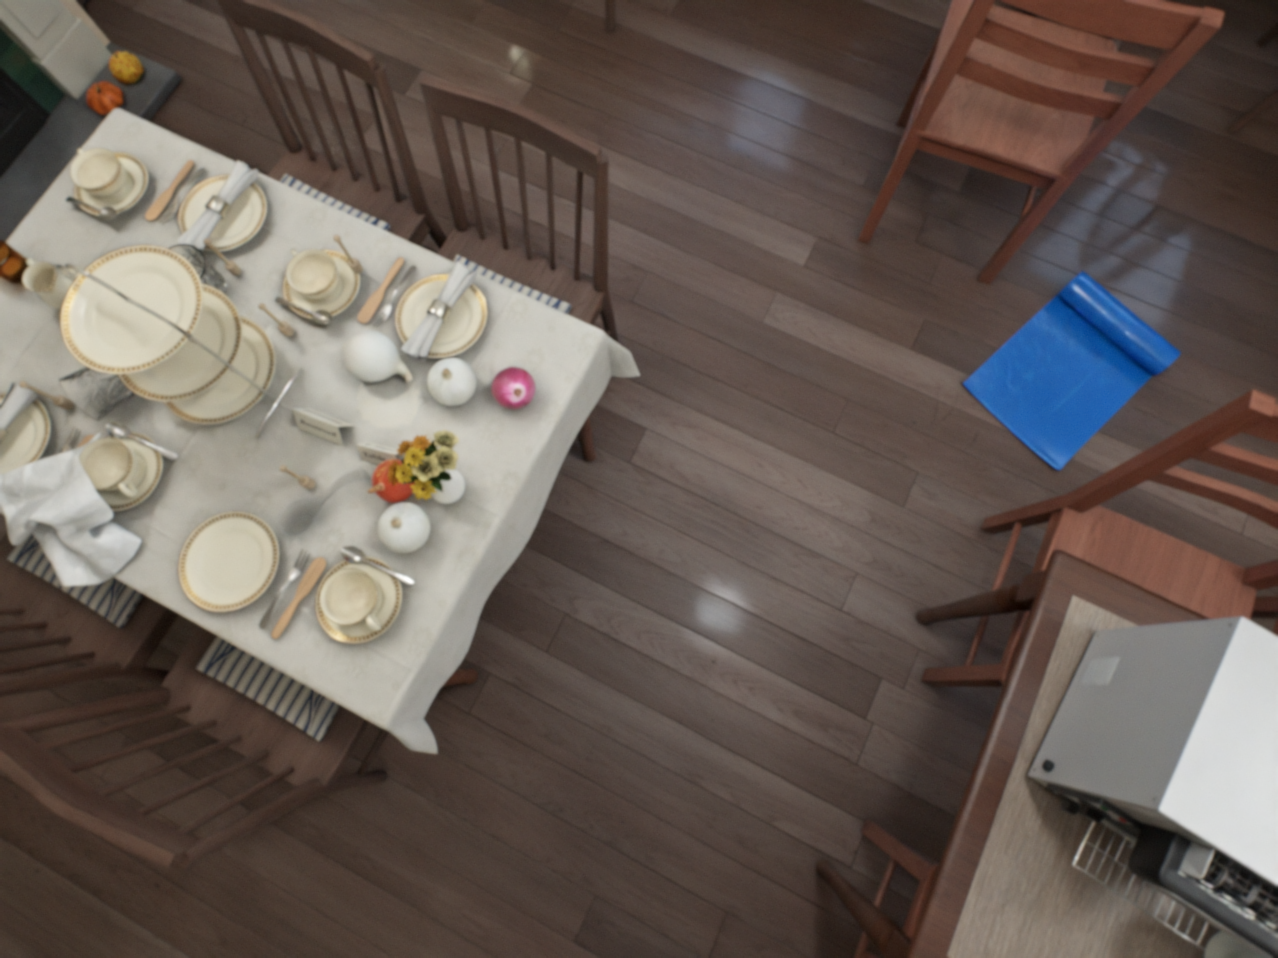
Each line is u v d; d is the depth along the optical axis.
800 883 1.837
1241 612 1.550
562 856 1.861
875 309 2.244
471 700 1.964
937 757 1.908
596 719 1.946
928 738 1.921
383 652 1.267
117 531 1.297
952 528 2.064
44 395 1.331
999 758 1.209
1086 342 2.201
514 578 2.047
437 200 2.368
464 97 1.418
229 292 1.453
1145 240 2.292
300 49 2.533
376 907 1.837
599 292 1.769
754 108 2.441
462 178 2.388
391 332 1.425
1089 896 1.153
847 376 2.188
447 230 2.338
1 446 1.362
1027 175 1.889
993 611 1.555
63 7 2.292
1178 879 0.908
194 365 1.240
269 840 1.881
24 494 1.332
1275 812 0.877
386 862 1.864
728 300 2.259
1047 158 1.847
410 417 1.378
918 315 2.237
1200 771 0.890
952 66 1.652
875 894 1.828
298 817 1.894
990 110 1.887
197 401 1.345
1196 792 0.884
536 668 1.983
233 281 1.459
